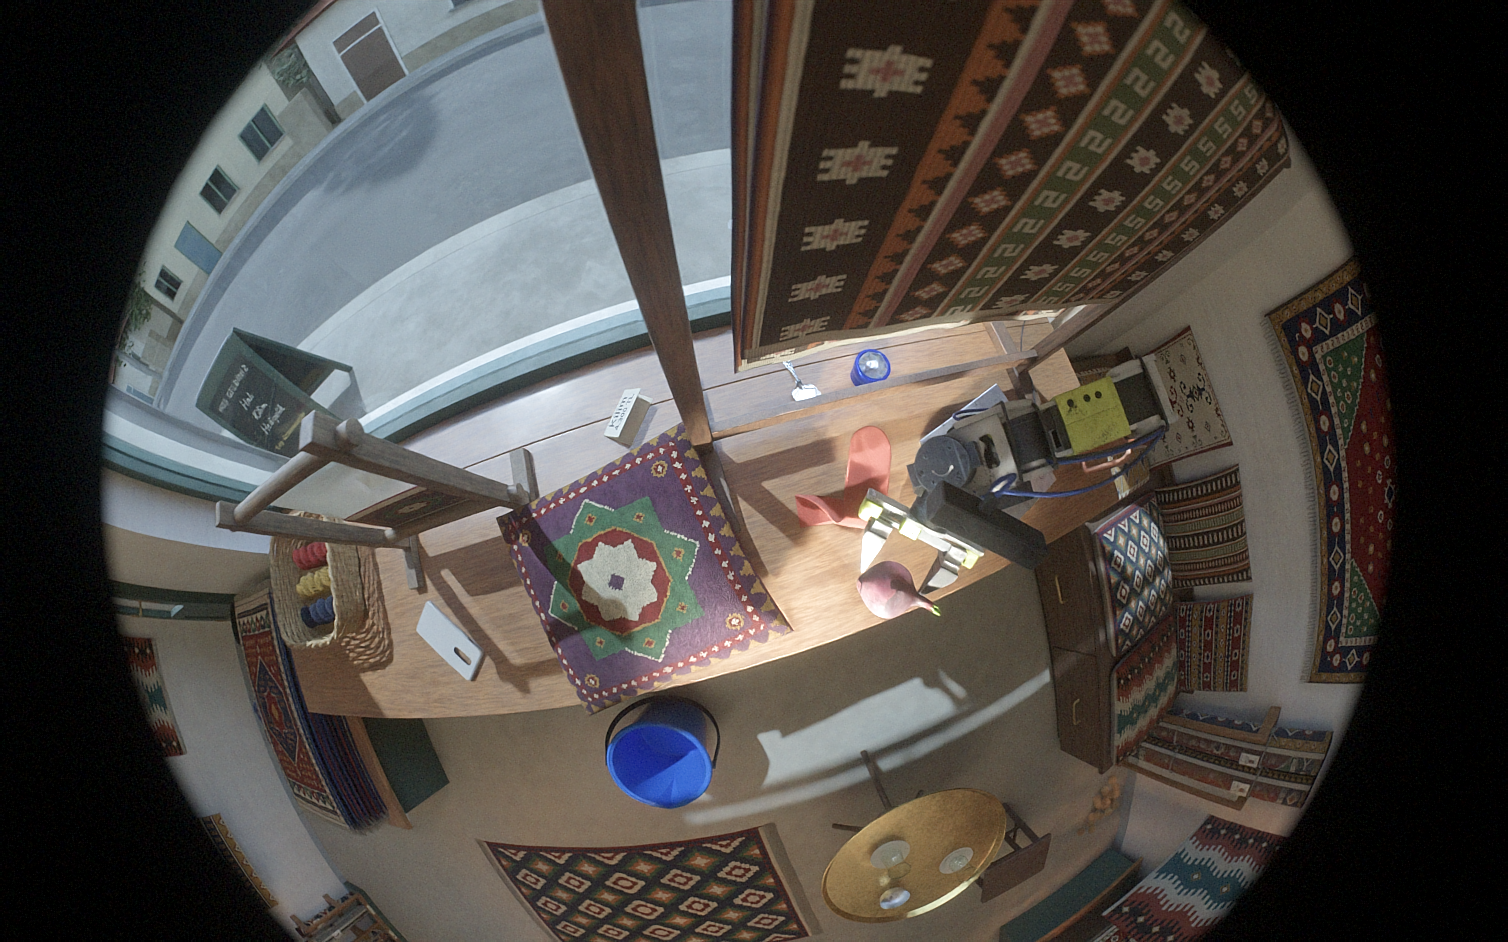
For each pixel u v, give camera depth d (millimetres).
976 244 212
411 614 561
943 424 654
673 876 931
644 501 511
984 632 1145
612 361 665
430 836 861
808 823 1003
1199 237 176
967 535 295
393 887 686
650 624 484
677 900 901
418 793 764
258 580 634
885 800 872
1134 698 714
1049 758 1042
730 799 1017
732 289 286
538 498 558
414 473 320
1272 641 365
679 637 485
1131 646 820
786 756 1055
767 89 95
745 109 134
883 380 568
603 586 483
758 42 96
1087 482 658
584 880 898
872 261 223
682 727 868
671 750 1040
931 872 616
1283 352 293
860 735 1073
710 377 665
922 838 643
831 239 194
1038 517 639
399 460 298
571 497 522
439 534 594
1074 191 154
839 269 227
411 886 728
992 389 673
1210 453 694
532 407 645
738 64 107
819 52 79
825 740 1069
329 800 413
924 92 98
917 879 611
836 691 1102
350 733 643
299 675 490
